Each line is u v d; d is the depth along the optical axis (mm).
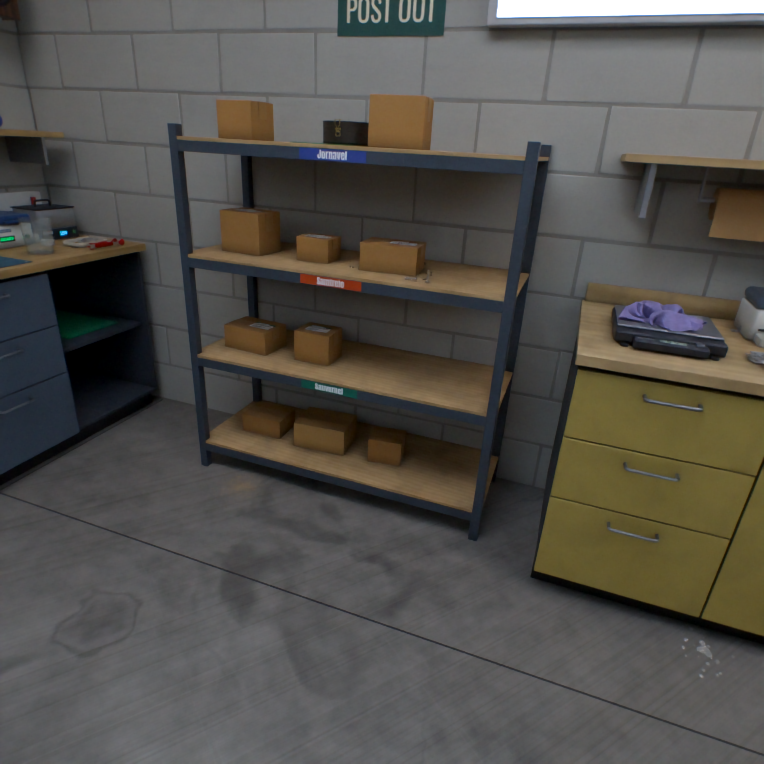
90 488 2281
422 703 1476
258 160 2343
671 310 1641
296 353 2238
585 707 1490
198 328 2222
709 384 1409
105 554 1930
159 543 1997
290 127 2240
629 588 1735
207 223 2553
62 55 2490
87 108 2550
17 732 1349
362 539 2077
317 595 1808
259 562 1935
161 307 2845
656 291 1965
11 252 2304
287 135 2257
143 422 2823
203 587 1814
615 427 1555
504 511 2286
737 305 1891
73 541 1983
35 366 2238
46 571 1842
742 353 1578
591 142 1882
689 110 1752
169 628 1656
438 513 2250
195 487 2326
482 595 1847
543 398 2292
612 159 1878
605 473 1618
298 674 1536
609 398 1530
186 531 2065
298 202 2350
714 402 1436
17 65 2557
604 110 1834
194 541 2017
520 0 1756
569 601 1843
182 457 2537
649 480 1578
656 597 1713
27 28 2502
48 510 2135
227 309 2699
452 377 2168
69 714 1397
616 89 1799
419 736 1393
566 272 2070
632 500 1620
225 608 1738
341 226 2321
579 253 2030
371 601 1797
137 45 2342
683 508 1573
